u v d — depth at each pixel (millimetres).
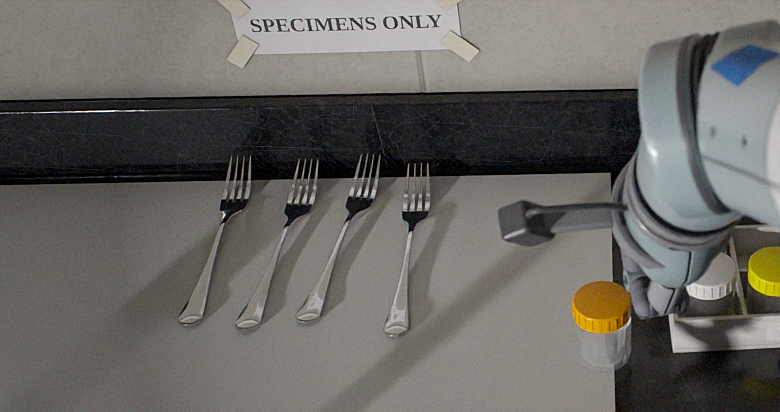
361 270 969
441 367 885
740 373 882
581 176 1068
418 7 995
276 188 1053
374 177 1068
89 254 983
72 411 850
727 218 522
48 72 1023
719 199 479
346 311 931
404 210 1026
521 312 931
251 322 914
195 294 940
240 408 853
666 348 902
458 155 1071
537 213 575
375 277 962
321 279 953
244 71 1029
